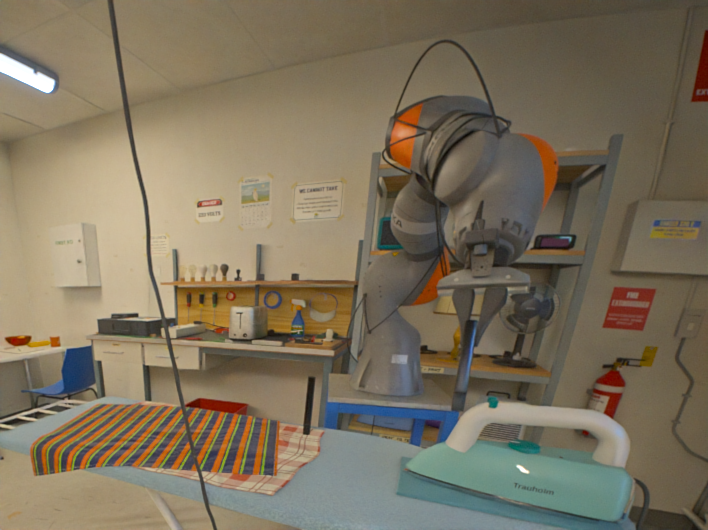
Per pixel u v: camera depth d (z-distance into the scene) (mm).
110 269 2934
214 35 1701
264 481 613
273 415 2734
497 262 499
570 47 1455
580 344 1818
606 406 1754
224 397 2866
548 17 1434
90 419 912
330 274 2247
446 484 580
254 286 2478
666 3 1239
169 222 2586
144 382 3080
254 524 1994
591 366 1826
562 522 488
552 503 501
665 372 1691
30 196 3042
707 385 1628
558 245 1434
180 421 894
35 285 3349
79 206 2864
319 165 2072
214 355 2284
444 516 518
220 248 2491
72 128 2663
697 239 1414
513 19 1475
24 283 3361
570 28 1431
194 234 2537
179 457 703
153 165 2495
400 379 1176
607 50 1404
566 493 490
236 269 2351
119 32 1664
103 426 863
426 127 692
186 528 1961
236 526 1978
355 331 1858
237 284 2473
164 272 2735
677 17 1262
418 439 1475
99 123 2559
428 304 2071
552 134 1595
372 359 1209
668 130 1396
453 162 519
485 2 1393
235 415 932
